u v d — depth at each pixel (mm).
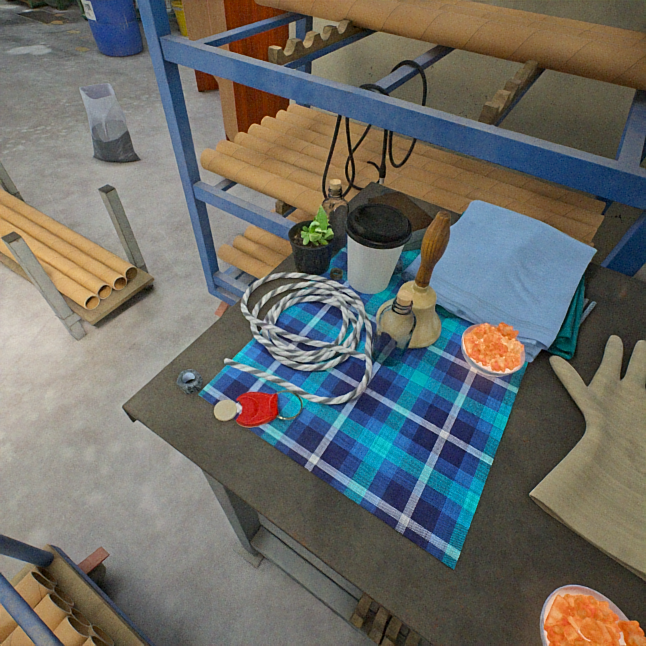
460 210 975
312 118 1278
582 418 416
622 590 317
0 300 1535
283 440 383
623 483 369
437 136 630
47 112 2629
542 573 322
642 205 537
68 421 1225
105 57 3369
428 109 630
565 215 976
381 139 1194
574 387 424
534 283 515
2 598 518
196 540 1028
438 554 326
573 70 744
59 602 719
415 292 438
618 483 368
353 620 758
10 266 1464
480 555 328
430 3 866
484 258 547
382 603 304
